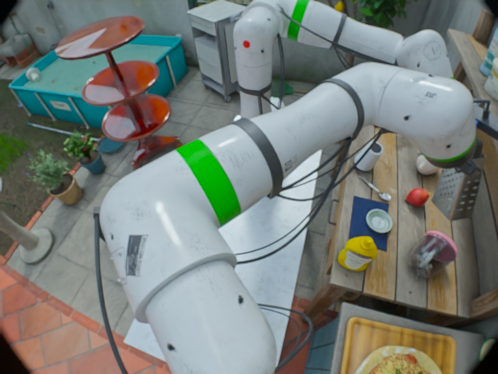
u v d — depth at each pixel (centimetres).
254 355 19.6
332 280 83.3
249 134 32.6
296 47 272.2
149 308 23.1
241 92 75.2
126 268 24.3
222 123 262.6
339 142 237.9
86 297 162.2
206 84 296.1
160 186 28.5
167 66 284.2
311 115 36.9
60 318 153.4
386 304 126.3
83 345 143.6
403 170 109.4
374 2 133.0
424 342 66.9
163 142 234.1
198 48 259.2
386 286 80.8
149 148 229.5
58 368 133.8
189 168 29.7
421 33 54.7
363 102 39.0
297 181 39.3
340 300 135.9
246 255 90.3
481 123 43.2
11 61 392.8
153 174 29.4
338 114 37.9
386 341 68.3
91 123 266.0
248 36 59.5
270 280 84.7
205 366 18.9
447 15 154.1
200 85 307.1
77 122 274.5
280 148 33.7
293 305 155.8
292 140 34.8
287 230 95.4
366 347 67.9
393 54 67.2
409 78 36.2
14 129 280.2
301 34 71.3
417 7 201.9
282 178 34.8
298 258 88.8
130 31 150.6
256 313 23.3
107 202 28.9
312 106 37.6
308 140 36.4
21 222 200.0
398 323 72.8
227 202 31.0
